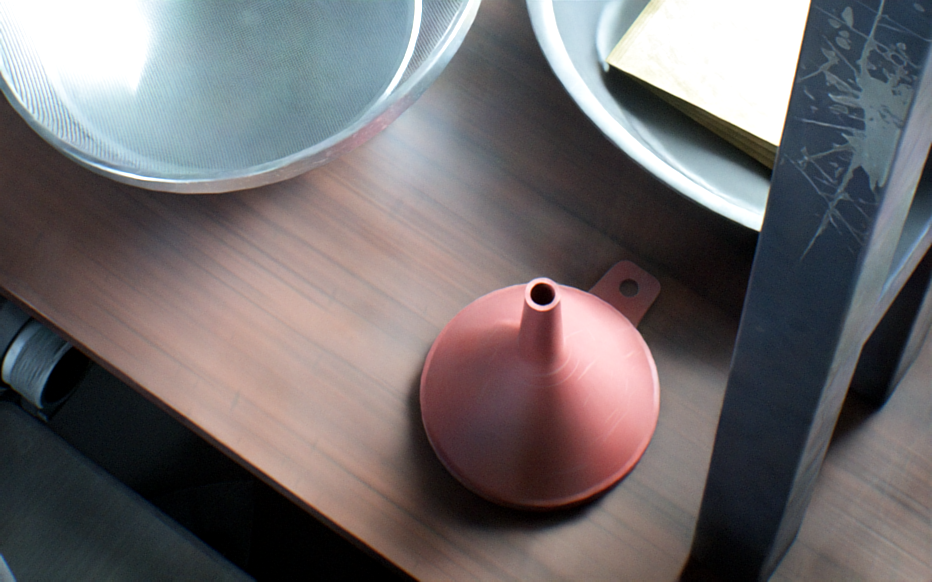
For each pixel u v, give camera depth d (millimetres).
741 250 867
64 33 867
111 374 1655
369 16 907
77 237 874
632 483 817
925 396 833
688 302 856
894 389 830
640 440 816
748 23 898
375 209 879
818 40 488
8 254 870
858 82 491
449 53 793
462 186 884
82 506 855
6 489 859
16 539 848
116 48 908
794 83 509
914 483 815
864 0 465
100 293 861
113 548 846
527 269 864
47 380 1450
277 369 843
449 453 814
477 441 806
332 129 887
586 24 907
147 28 887
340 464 822
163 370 843
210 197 883
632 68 894
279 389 839
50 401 1477
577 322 812
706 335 848
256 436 829
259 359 845
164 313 856
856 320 604
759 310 609
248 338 850
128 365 845
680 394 835
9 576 658
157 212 880
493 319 820
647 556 802
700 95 886
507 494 806
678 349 845
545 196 881
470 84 909
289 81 872
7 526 851
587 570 799
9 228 877
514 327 801
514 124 899
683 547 803
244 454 825
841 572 797
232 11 895
